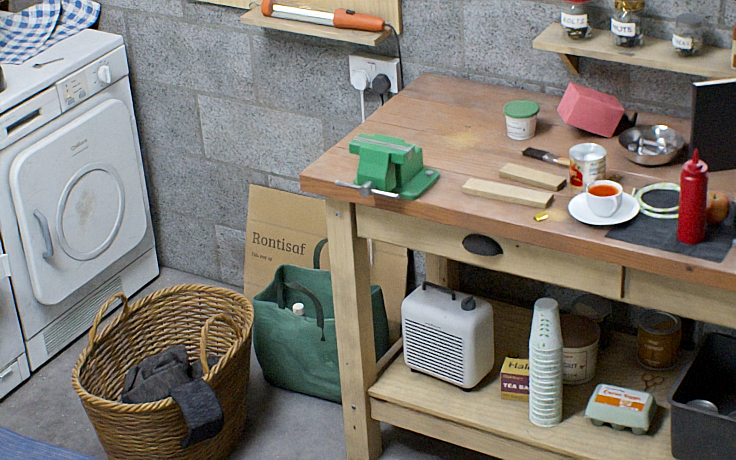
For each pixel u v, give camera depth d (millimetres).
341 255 3451
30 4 4433
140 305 3877
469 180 3223
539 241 3070
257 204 4306
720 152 3197
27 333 4141
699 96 3119
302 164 4172
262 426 3946
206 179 4405
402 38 3777
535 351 3383
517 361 3575
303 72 4004
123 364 3847
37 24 4272
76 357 4285
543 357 3379
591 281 3120
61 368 4241
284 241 4283
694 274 2910
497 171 3285
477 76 3713
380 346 4029
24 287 4086
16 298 4073
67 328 4288
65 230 4128
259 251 4338
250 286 4381
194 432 3457
